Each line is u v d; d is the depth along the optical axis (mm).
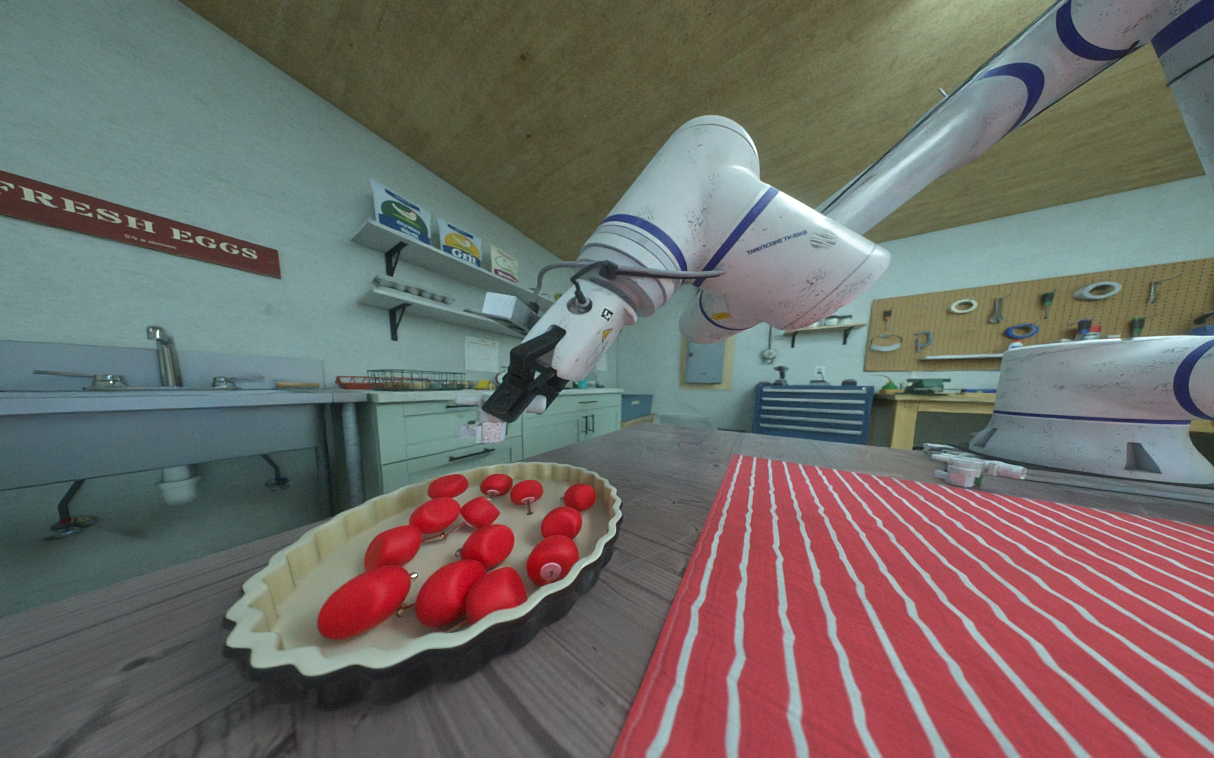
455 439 869
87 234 601
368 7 685
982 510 299
